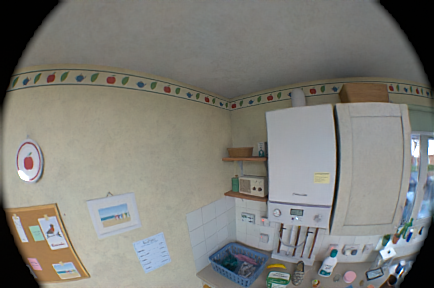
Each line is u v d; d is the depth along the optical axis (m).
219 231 1.148
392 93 0.373
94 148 0.477
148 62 0.569
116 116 0.559
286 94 0.963
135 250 0.577
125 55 0.453
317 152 0.621
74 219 0.356
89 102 0.437
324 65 0.576
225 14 0.325
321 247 0.802
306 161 0.663
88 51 0.307
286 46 0.490
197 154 0.986
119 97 0.561
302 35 0.385
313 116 0.616
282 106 0.998
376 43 0.191
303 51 0.500
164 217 0.760
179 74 0.762
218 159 1.162
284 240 1.027
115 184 0.555
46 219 0.222
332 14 0.200
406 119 0.220
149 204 0.693
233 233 1.321
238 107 1.252
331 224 0.568
